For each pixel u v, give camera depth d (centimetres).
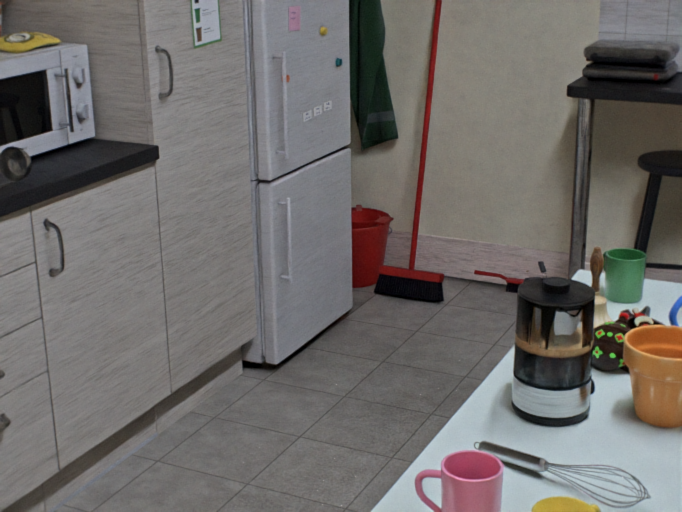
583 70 380.3
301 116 359.8
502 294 440.8
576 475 157.1
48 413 272.7
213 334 339.0
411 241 435.6
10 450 261.8
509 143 434.7
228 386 361.9
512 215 443.2
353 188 472.7
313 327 388.4
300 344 380.9
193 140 315.1
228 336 347.4
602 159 419.7
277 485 300.7
